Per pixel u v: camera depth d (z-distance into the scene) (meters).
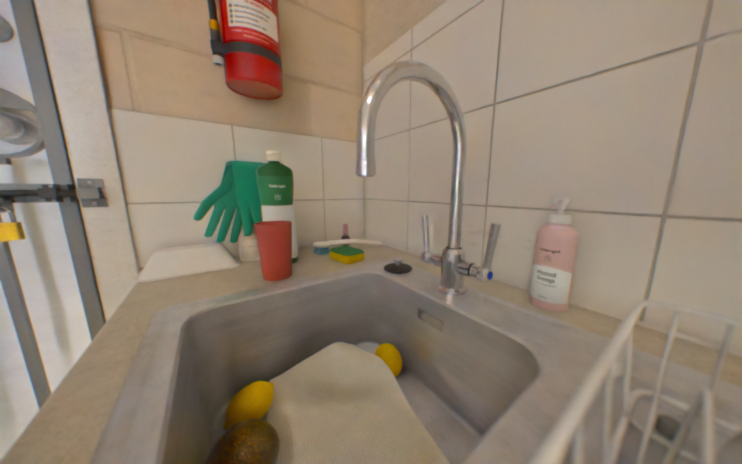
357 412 0.380
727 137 0.267
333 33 0.755
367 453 0.322
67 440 0.178
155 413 0.197
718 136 0.271
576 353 0.272
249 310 0.411
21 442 0.176
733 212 0.269
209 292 0.436
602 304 0.369
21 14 0.429
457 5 0.515
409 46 0.639
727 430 0.175
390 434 0.347
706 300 0.290
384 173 0.786
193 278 0.504
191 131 0.582
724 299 0.279
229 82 0.538
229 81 0.534
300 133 0.740
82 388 0.225
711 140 0.275
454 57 0.533
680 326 0.308
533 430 0.184
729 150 0.267
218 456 0.259
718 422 0.178
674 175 0.301
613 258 0.354
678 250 0.303
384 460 0.315
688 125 0.287
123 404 0.203
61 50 0.448
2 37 0.460
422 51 0.605
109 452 0.166
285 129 0.713
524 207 0.449
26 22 0.433
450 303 0.391
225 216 0.564
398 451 0.326
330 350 0.403
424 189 0.648
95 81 0.477
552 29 0.385
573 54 0.367
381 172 0.798
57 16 0.440
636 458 0.171
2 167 0.485
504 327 0.323
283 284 0.465
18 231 0.423
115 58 0.499
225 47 0.516
